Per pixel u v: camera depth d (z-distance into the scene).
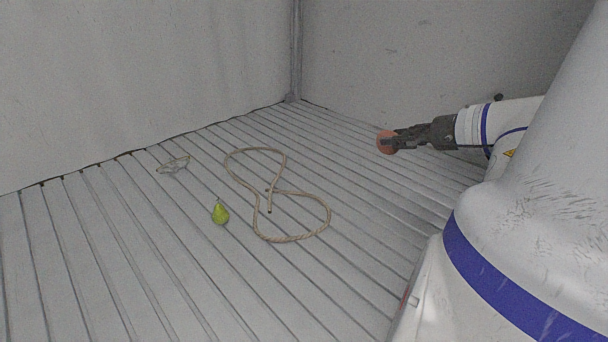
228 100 1.100
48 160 0.748
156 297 0.487
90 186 0.762
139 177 0.782
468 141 0.479
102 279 0.514
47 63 0.663
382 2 0.892
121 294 0.490
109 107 0.807
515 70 0.721
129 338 0.431
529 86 0.714
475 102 0.814
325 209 0.689
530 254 0.153
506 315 0.163
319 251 0.580
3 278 0.520
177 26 0.840
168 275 0.524
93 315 0.459
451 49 0.803
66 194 0.714
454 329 0.196
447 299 0.203
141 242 0.589
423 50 0.853
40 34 0.631
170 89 0.913
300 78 1.275
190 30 0.878
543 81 0.687
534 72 0.697
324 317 0.465
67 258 0.564
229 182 0.773
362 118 1.143
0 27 0.586
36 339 0.426
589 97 0.139
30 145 0.708
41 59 0.654
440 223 0.657
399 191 0.757
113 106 0.812
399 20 0.877
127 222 0.636
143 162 0.847
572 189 0.145
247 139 0.988
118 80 0.784
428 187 0.780
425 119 0.945
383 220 0.661
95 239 0.593
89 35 0.700
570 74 0.153
